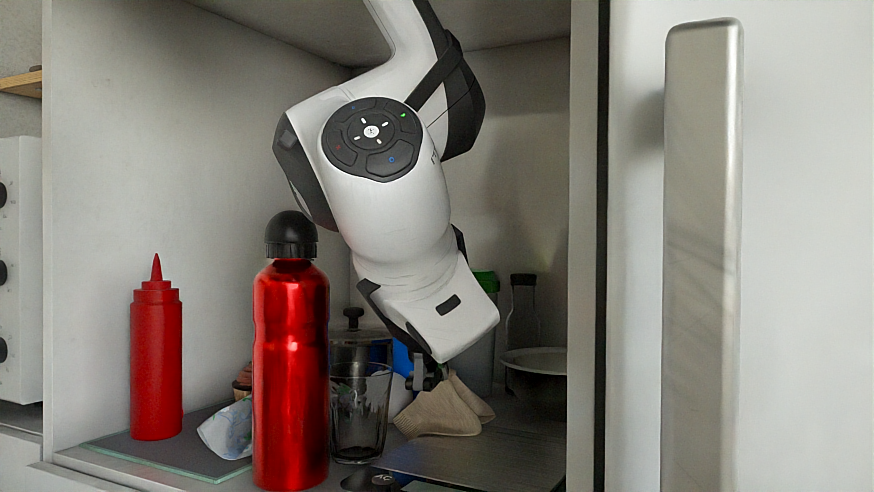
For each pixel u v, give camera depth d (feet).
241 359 2.952
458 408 2.217
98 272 2.313
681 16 0.740
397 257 1.477
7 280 2.586
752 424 0.708
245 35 2.948
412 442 2.106
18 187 2.540
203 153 2.737
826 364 0.674
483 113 1.742
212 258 2.789
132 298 2.438
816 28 0.675
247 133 2.967
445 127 1.660
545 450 2.035
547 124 3.128
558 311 3.111
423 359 1.895
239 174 2.926
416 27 1.601
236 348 2.923
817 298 0.677
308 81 3.357
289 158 1.560
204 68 2.736
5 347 2.580
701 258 0.599
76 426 2.246
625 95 0.776
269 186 3.103
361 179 1.312
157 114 2.528
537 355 2.875
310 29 2.980
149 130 2.496
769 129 0.697
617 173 0.784
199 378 2.733
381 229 1.397
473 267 3.331
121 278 2.396
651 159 0.757
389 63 1.682
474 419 2.211
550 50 3.117
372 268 1.562
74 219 2.230
